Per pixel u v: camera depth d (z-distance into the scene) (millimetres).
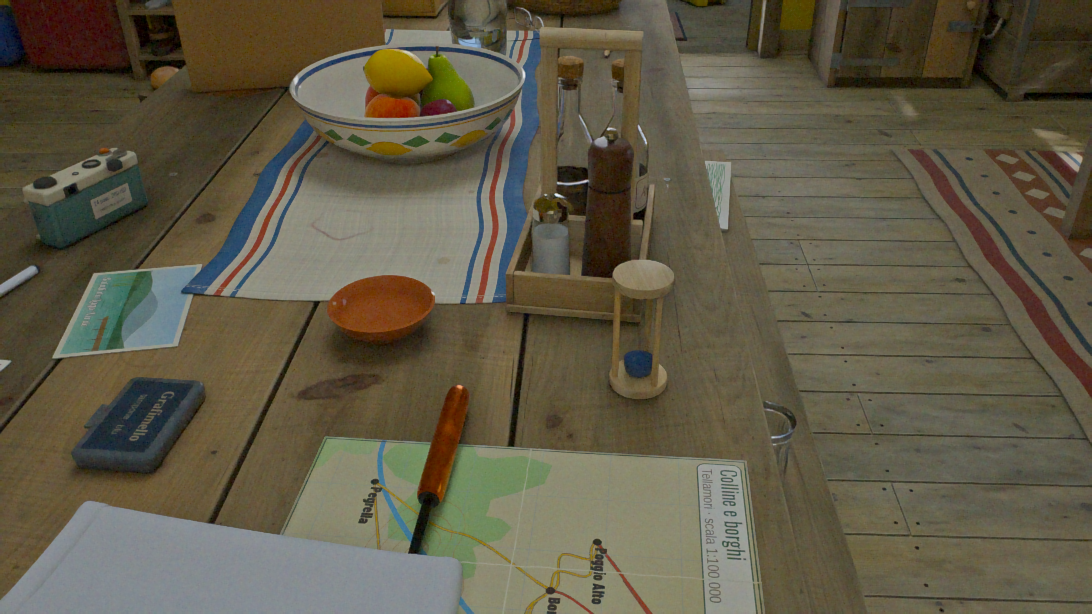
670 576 592
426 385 765
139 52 3731
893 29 3453
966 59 3501
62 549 519
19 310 870
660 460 684
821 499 1083
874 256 2479
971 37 3456
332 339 824
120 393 734
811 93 3556
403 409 739
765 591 581
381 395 755
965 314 2236
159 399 727
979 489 1731
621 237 838
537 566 600
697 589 583
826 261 2459
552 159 876
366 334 782
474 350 807
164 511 646
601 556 607
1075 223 2511
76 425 726
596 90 1368
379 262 938
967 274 2395
